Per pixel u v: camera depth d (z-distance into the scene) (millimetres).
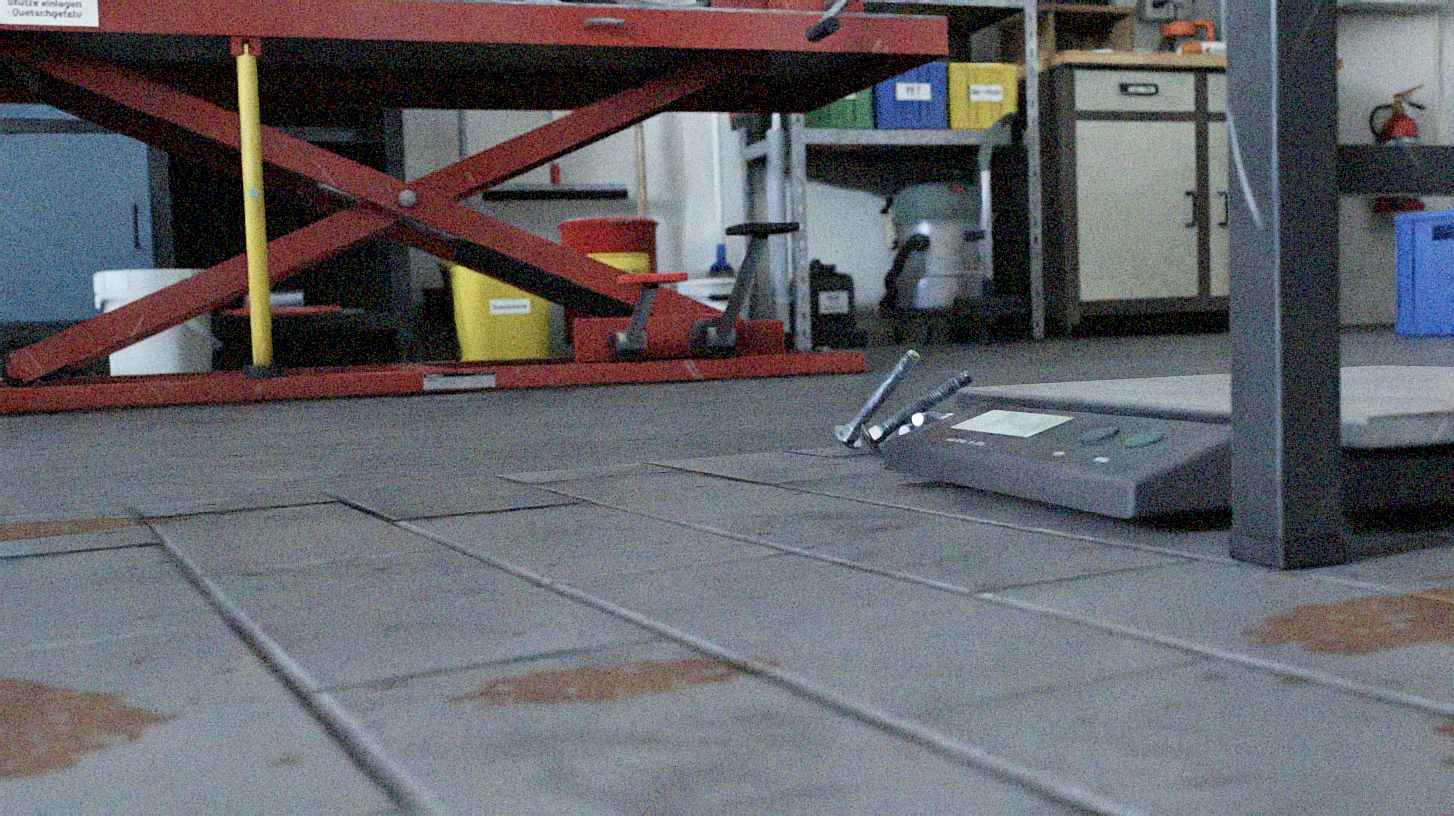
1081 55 4210
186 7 1880
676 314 2202
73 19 1838
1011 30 4558
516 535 599
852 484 740
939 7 4307
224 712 330
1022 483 598
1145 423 596
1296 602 409
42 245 3384
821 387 1810
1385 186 467
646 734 300
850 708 316
